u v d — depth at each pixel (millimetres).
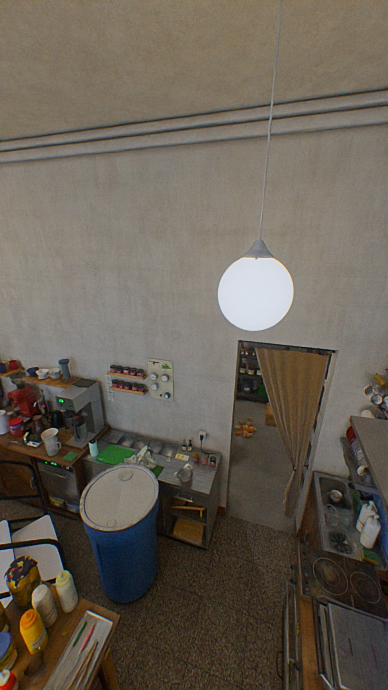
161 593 2261
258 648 1956
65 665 1209
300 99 1456
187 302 2191
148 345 2457
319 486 2224
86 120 1726
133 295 2319
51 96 1456
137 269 2221
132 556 1993
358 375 1985
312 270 1830
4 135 1974
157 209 1999
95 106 1553
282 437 2488
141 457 2469
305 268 1839
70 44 1081
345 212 1660
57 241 2358
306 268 1837
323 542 1798
